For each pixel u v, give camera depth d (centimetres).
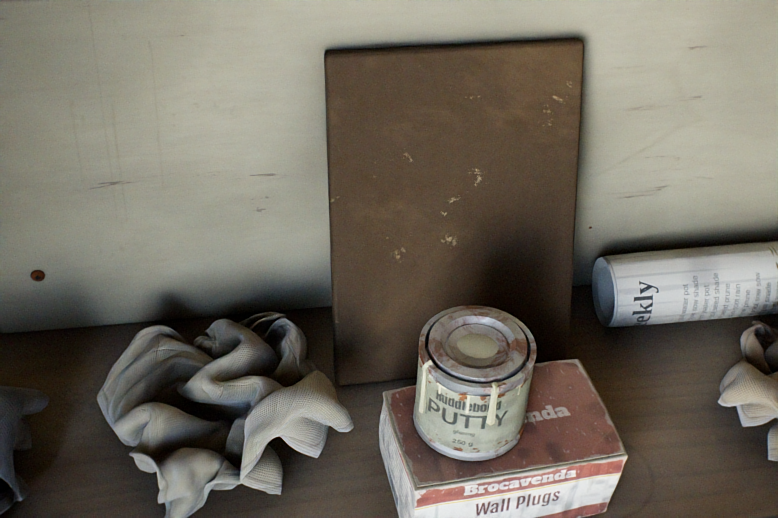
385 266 74.6
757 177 81.8
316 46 69.8
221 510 70.2
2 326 79.3
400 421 69.0
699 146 79.2
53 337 80.1
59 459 72.5
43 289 77.9
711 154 79.8
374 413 76.2
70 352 79.1
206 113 71.5
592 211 81.3
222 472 68.5
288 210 77.1
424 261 74.9
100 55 67.9
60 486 71.0
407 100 70.8
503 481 66.6
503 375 63.7
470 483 66.0
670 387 78.9
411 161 72.2
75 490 70.8
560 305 77.7
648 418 76.8
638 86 75.3
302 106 72.3
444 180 73.1
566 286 77.2
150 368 75.8
